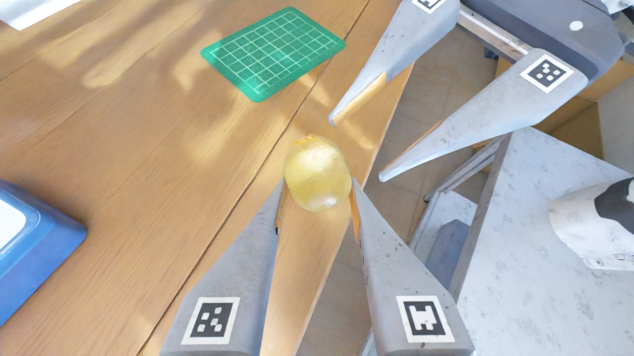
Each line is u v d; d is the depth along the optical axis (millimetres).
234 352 92
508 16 153
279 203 165
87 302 271
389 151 1289
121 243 300
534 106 138
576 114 1213
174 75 428
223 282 113
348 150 382
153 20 489
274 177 353
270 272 131
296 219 328
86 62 427
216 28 491
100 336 258
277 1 546
